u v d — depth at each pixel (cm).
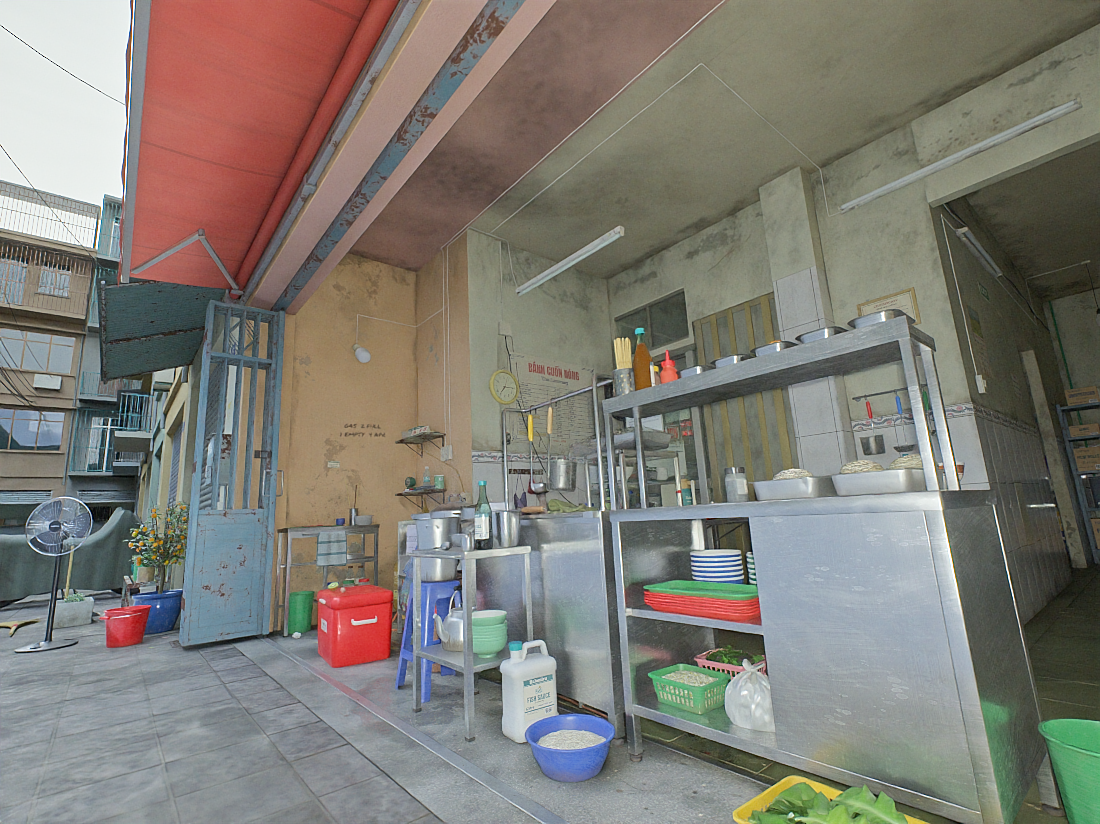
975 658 97.9
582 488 477.5
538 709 174.9
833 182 380.4
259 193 303.1
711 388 146.2
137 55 201.3
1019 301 536.9
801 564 121.7
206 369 365.2
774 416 402.6
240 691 241.7
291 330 429.9
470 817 129.0
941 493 102.1
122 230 320.0
